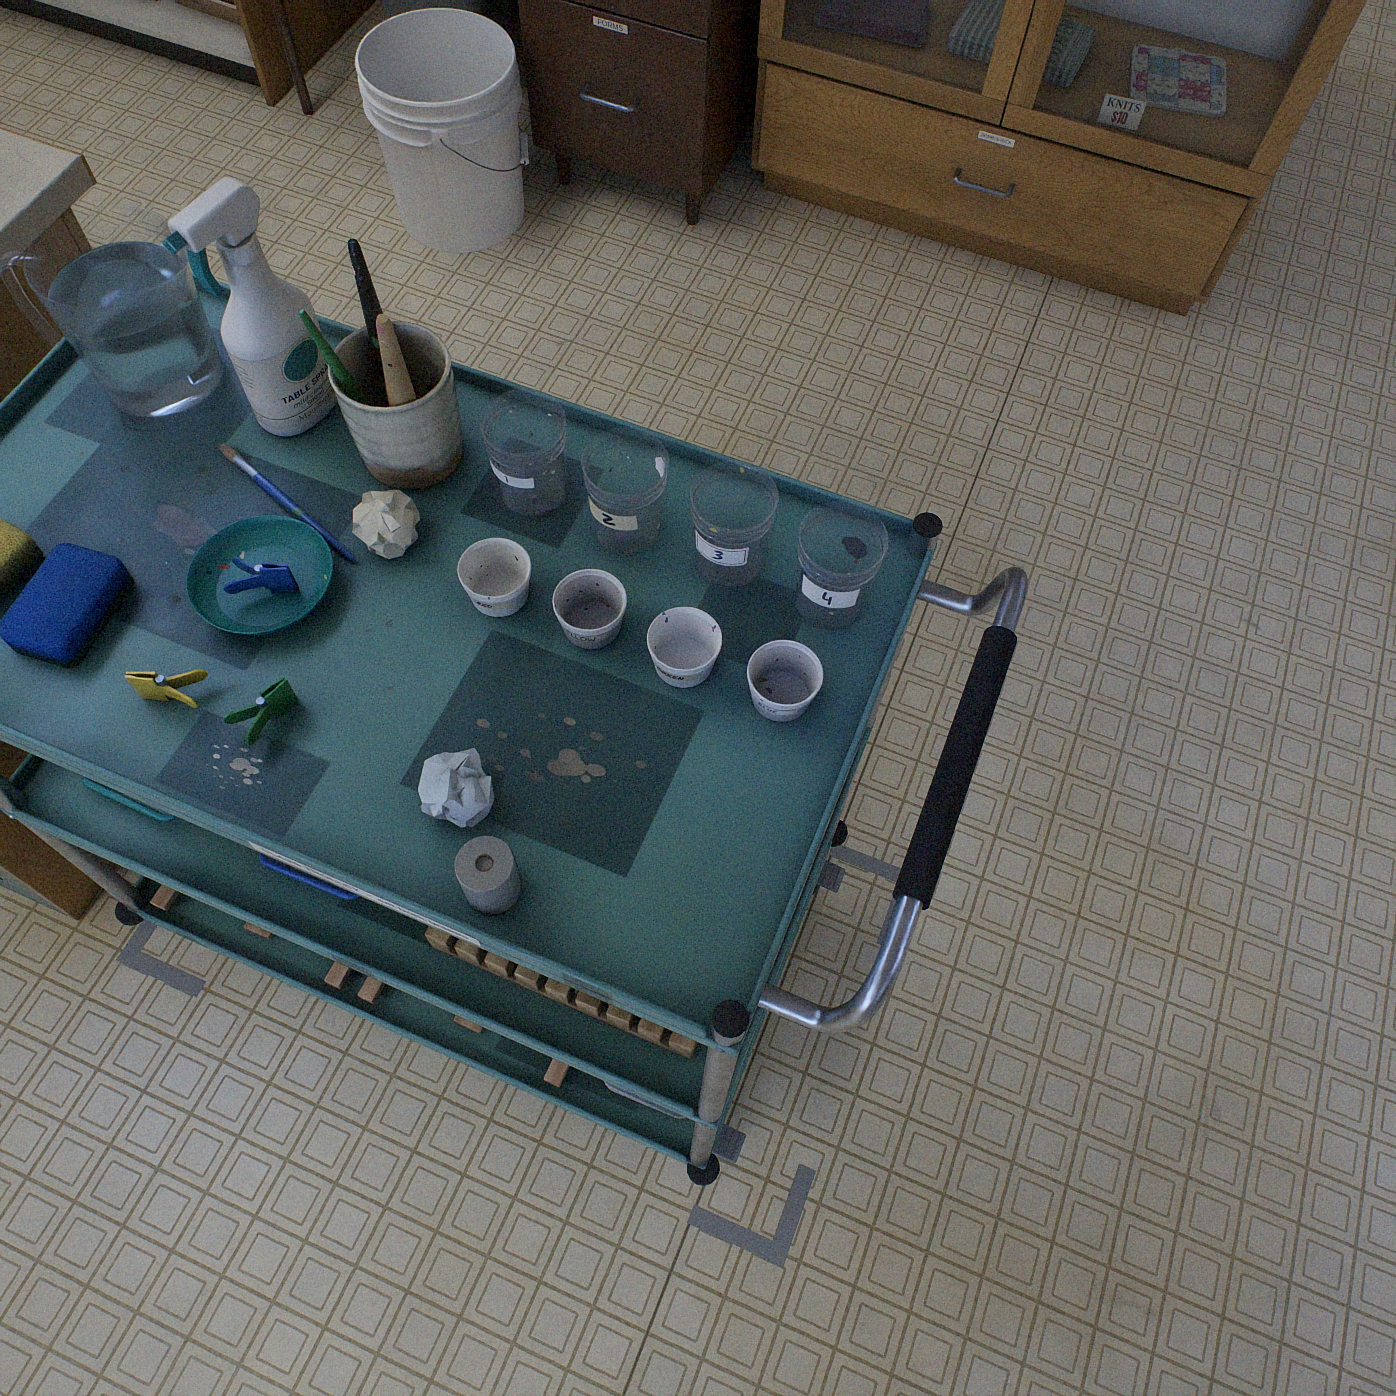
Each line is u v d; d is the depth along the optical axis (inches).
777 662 38.85
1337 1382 59.64
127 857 49.15
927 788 75.08
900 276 97.87
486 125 88.39
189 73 107.92
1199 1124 65.56
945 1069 66.58
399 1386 58.26
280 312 39.60
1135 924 71.11
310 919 48.78
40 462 42.67
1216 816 74.77
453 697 38.51
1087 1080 66.54
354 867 35.56
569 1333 59.62
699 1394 58.50
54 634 37.74
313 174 101.72
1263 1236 62.86
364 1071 65.52
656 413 89.70
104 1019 66.44
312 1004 67.22
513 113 90.08
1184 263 90.10
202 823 36.22
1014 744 76.83
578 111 92.94
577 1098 58.80
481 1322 59.73
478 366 91.47
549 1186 62.94
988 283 97.80
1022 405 91.30
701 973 34.32
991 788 75.23
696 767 37.55
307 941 47.62
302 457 43.17
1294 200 104.19
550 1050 45.86
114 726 37.60
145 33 104.68
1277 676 80.01
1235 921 71.41
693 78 86.50
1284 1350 60.27
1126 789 75.50
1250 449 89.85
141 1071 65.14
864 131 91.58
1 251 47.13
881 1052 66.93
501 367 91.49
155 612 39.73
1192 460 89.13
